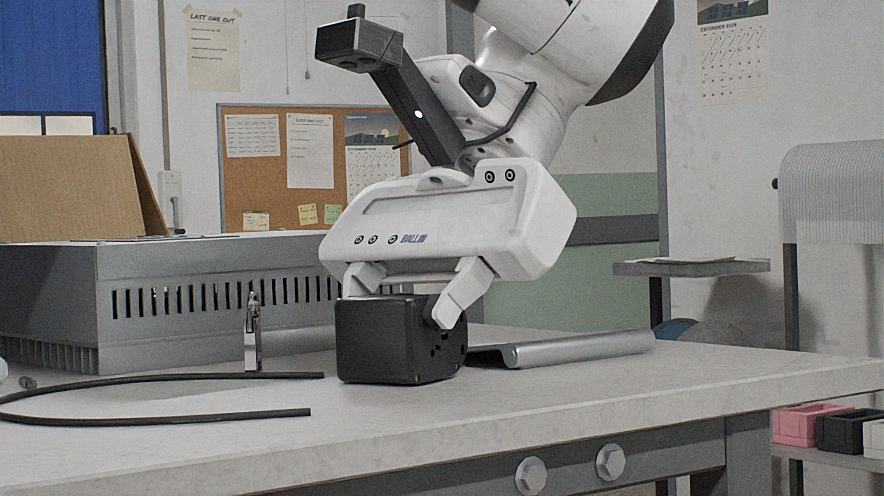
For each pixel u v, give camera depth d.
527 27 0.950
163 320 1.055
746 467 0.905
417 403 0.832
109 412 0.839
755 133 4.363
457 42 5.655
